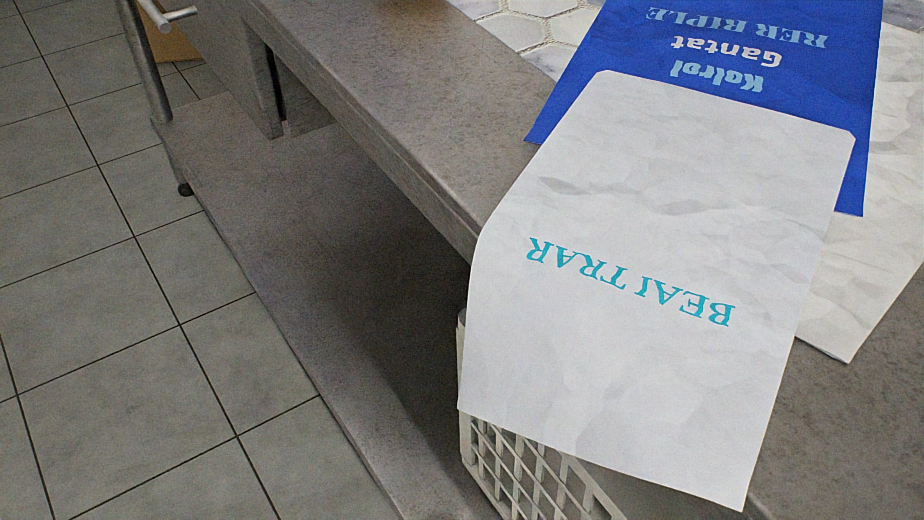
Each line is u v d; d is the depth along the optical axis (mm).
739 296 366
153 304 1587
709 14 552
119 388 1443
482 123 469
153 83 1616
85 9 2463
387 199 1497
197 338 1523
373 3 576
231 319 1556
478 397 393
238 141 1633
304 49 538
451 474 1087
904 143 448
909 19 547
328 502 1278
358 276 1356
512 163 442
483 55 523
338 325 1279
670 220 403
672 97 476
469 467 1065
